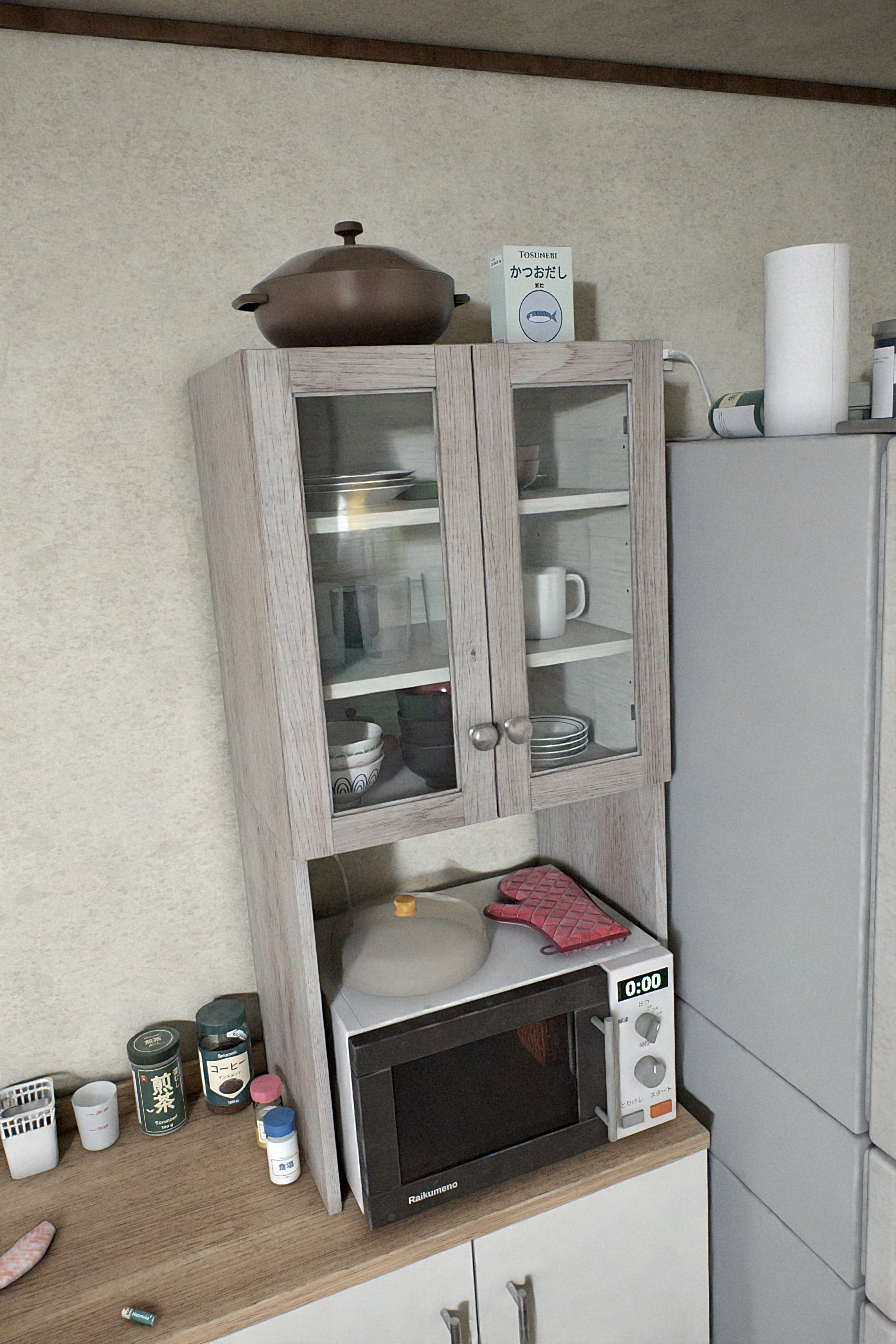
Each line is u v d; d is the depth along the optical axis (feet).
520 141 5.001
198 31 4.314
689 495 4.371
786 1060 4.301
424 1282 4.107
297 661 3.691
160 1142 4.752
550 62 4.953
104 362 4.424
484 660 3.993
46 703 4.568
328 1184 4.192
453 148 4.875
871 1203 3.936
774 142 5.577
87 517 4.504
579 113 5.099
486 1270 4.223
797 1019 4.194
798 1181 4.341
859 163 5.825
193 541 4.704
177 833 4.908
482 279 5.044
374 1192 4.032
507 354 3.812
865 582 3.517
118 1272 3.997
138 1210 4.325
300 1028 4.222
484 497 3.874
